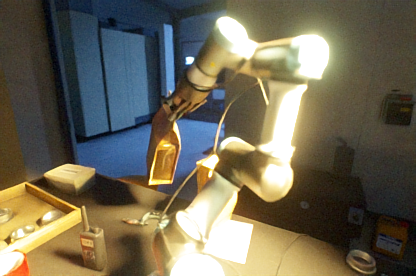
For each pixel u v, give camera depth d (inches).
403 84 67.38
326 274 24.19
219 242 28.51
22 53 76.59
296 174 79.68
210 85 19.33
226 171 18.61
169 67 213.93
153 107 223.84
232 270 24.62
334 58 73.70
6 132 81.76
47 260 25.81
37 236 27.62
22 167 82.41
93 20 159.27
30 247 27.11
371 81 70.69
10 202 36.52
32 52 79.12
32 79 80.12
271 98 15.42
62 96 87.28
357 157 77.25
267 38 81.48
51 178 39.63
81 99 158.57
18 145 79.88
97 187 41.57
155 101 225.41
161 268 17.09
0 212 32.87
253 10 81.44
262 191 15.42
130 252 26.97
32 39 78.65
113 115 182.06
